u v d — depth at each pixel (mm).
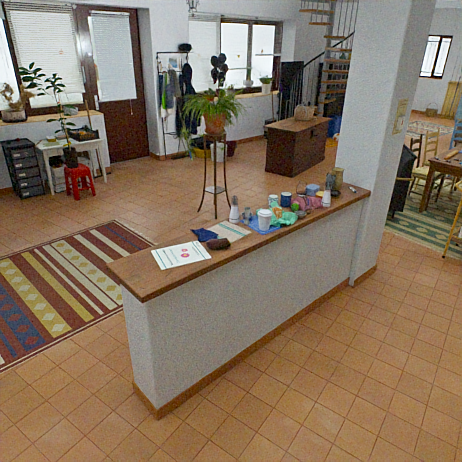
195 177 6073
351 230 3205
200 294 2131
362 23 2737
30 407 2319
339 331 3002
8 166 5087
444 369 2688
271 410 2353
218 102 4379
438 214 5069
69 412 2297
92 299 3256
